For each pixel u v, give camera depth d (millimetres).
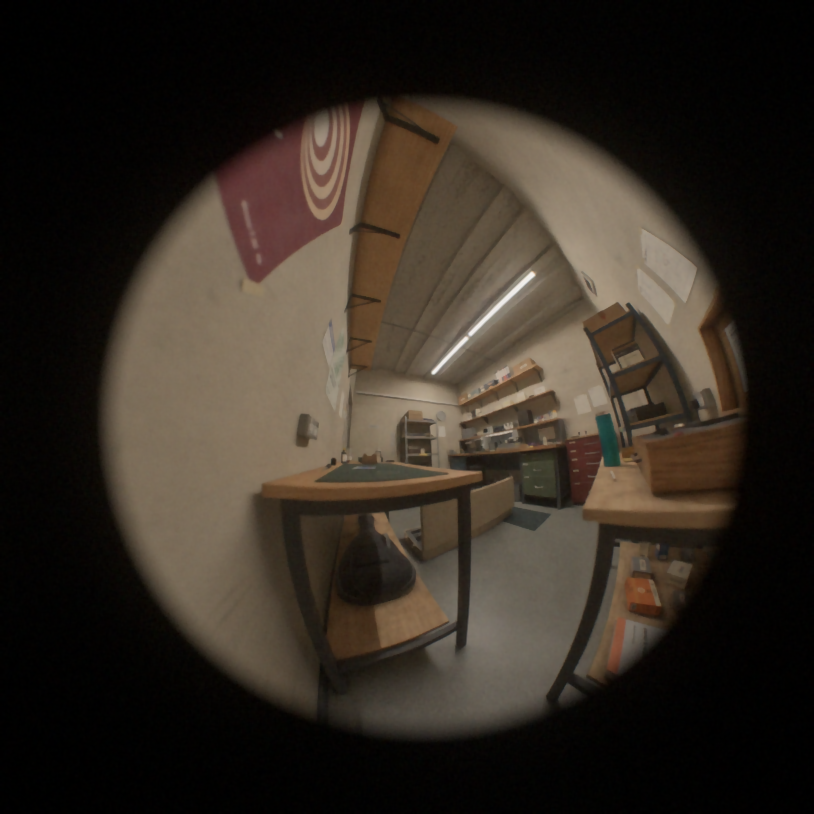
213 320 74
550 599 334
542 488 1543
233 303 95
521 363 2350
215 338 86
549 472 1498
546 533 931
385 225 457
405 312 2029
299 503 242
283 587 168
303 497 227
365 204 329
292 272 196
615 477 229
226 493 115
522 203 492
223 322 91
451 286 1597
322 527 624
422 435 3217
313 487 243
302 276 240
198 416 79
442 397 4189
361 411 2959
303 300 295
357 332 1291
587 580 326
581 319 1422
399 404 3554
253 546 138
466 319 2175
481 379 3716
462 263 1226
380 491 300
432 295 1694
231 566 75
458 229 880
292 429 385
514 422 2565
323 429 791
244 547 116
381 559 572
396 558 605
